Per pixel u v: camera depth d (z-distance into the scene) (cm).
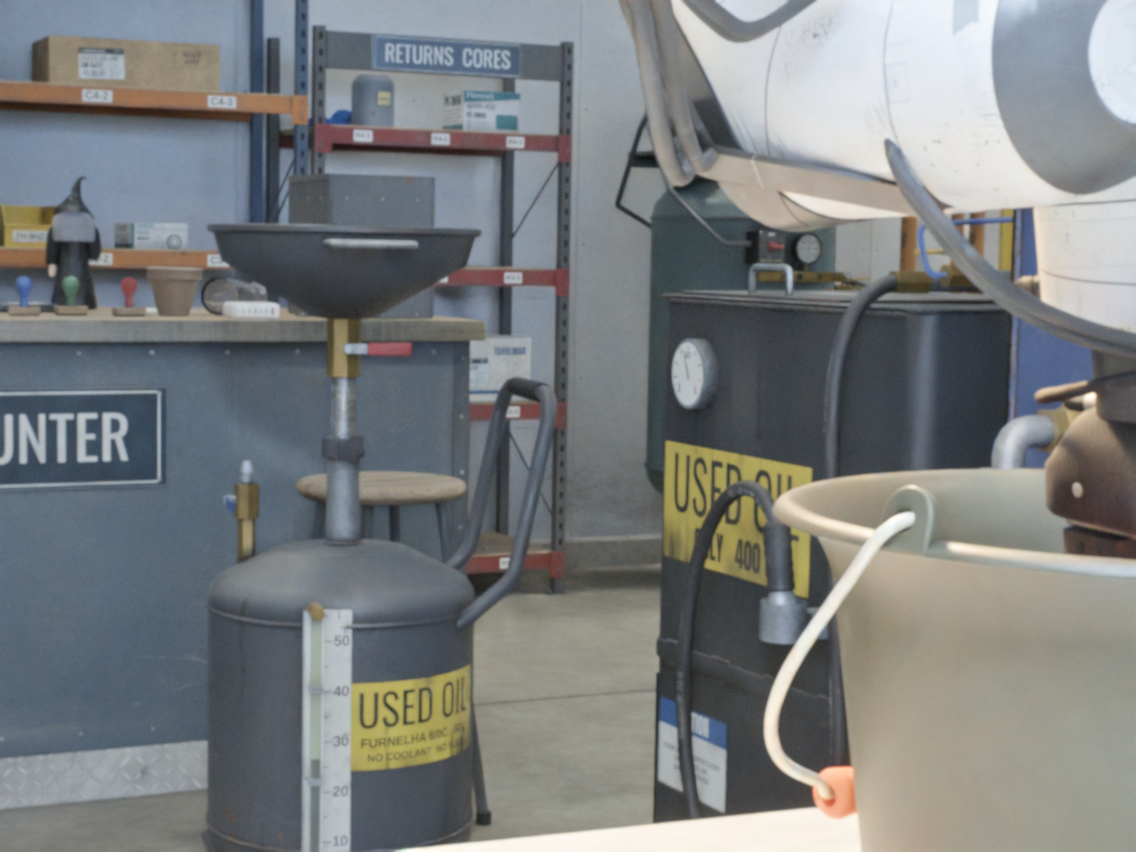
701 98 76.0
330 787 306.0
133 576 410.4
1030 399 229.6
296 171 615.7
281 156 665.5
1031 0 66.5
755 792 284.7
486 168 696.7
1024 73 66.6
